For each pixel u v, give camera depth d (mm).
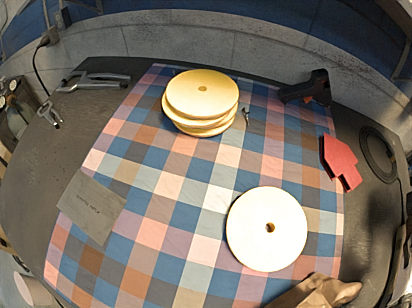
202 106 316
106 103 427
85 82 452
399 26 133
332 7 267
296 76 496
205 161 350
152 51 554
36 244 225
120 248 257
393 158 360
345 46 343
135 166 337
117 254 251
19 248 200
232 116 361
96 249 249
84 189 302
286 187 328
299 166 353
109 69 513
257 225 271
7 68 695
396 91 342
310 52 410
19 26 327
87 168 328
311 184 332
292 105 448
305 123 417
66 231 256
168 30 472
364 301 176
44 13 337
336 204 309
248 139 381
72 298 186
